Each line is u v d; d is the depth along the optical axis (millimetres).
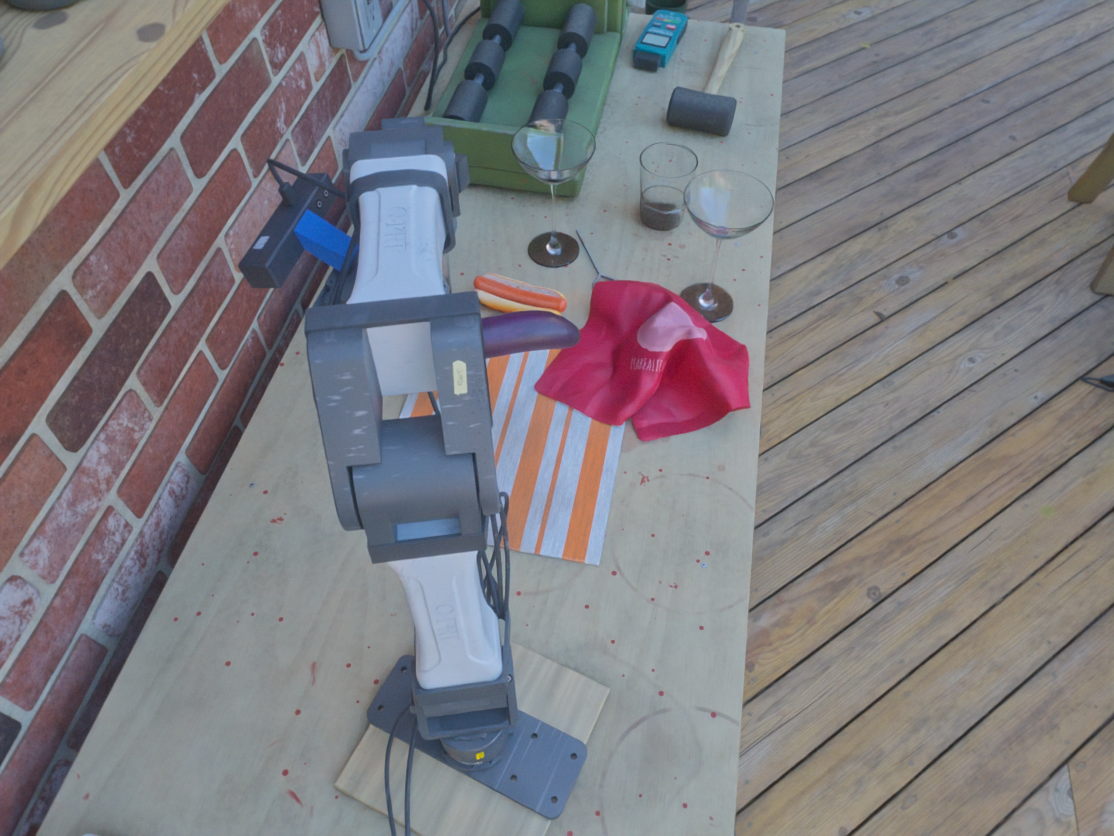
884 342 2220
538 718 762
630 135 1304
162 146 830
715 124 1270
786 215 2520
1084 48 3095
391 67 1390
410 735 743
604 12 1356
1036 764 1587
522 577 856
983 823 1525
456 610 547
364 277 468
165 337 884
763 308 1085
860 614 1765
